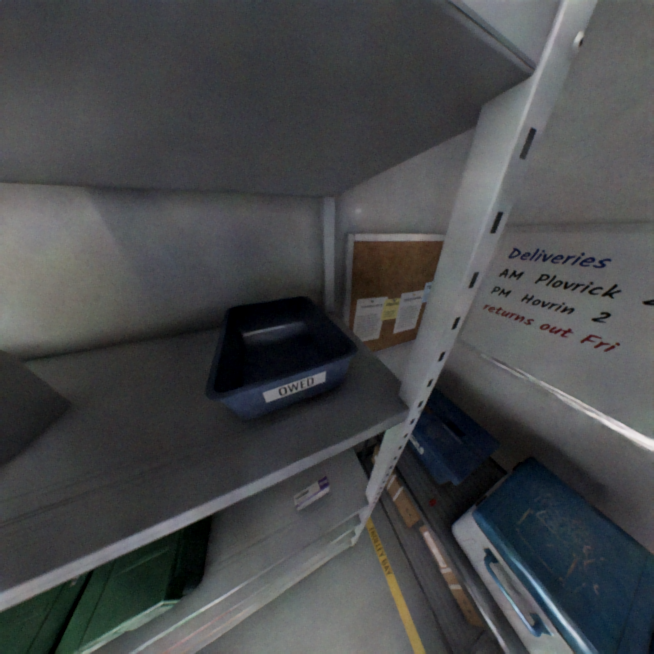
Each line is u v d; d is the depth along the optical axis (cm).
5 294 29.5
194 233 36.6
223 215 37.2
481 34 7.2
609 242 46.2
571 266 53.4
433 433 71.3
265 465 18.7
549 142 53.1
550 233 56.3
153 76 9.0
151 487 16.7
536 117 10.0
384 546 98.0
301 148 17.6
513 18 7.3
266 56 8.2
